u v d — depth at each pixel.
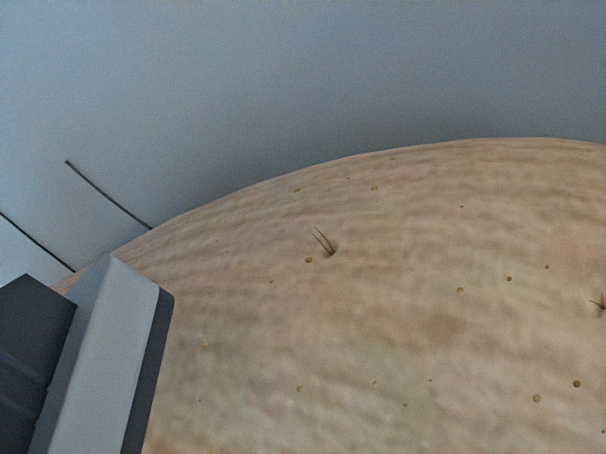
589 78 0.134
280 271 0.108
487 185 0.108
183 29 0.147
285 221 0.112
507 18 0.134
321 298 0.104
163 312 0.102
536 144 0.114
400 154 0.117
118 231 0.163
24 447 0.087
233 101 0.149
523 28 0.134
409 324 0.100
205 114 0.151
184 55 0.148
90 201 0.163
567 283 0.100
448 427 0.097
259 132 0.150
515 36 0.134
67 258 0.168
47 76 0.156
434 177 0.110
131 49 0.150
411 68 0.140
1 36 0.155
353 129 0.146
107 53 0.151
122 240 0.164
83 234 0.166
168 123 0.153
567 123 0.137
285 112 0.147
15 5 0.152
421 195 0.108
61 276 0.170
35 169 0.163
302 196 0.115
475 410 0.097
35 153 0.162
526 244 0.102
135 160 0.157
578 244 0.102
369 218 0.108
